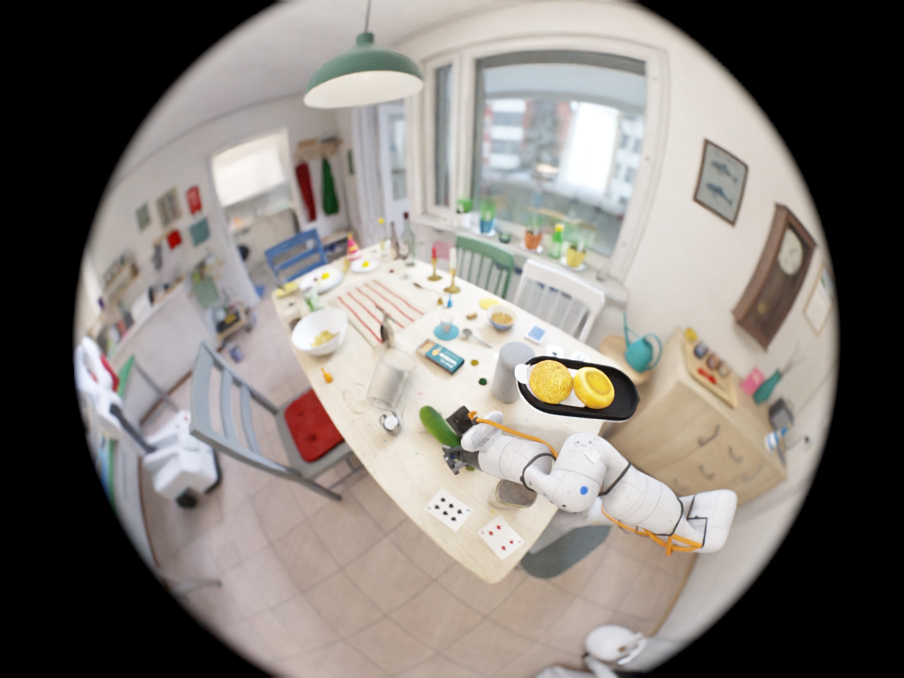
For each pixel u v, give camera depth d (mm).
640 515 162
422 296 968
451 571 713
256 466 443
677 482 702
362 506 928
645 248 772
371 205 2302
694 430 575
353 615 455
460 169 1283
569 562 533
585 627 355
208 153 754
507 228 1317
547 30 288
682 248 627
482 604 573
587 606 464
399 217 2626
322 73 191
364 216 2347
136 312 627
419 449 508
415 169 1453
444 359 689
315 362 687
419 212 1703
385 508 936
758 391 401
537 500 415
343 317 749
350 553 727
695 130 261
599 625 335
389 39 577
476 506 412
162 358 949
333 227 2559
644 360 767
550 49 408
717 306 585
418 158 1370
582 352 749
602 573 598
